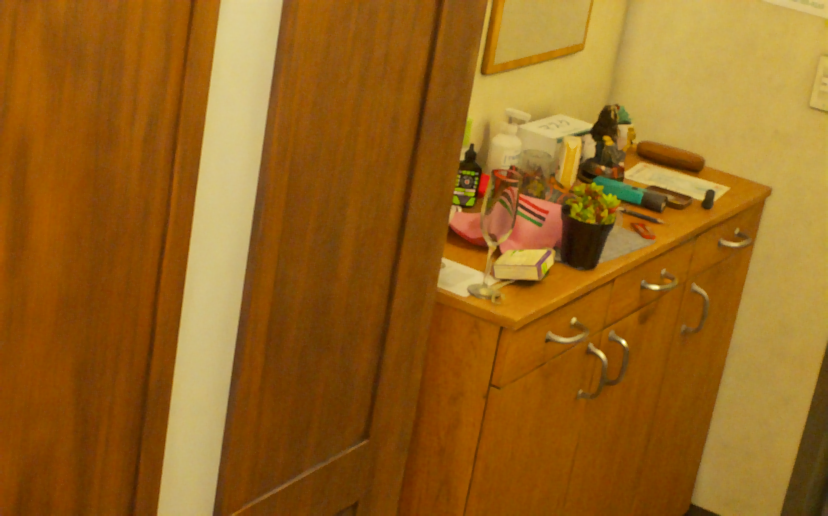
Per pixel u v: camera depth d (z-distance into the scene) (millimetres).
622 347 3211
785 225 3836
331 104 1875
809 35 3709
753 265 3900
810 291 3837
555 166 3577
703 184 3701
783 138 3794
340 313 2042
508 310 2835
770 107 3795
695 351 3702
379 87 1951
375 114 1962
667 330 3496
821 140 3746
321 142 1883
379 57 1929
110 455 1732
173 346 1755
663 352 3519
